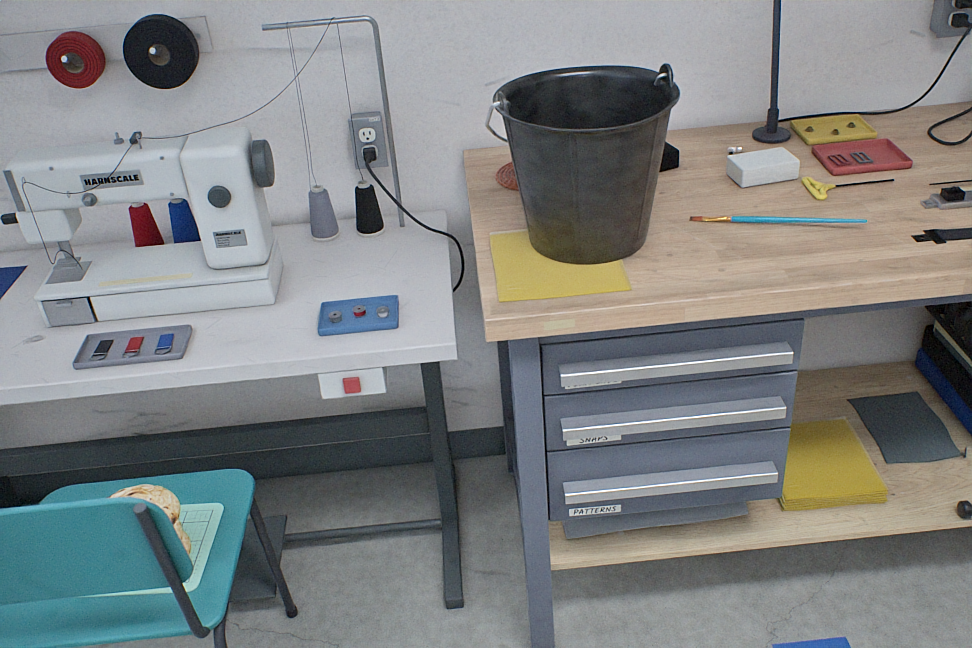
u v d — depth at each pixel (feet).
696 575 7.257
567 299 5.119
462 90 6.722
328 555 7.701
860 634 6.710
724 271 5.243
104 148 5.789
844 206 5.775
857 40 6.730
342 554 7.699
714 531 6.613
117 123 6.673
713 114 6.954
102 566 4.833
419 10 6.401
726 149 6.595
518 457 5.715
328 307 6.085
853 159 6.292
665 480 5.864
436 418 7.194
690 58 6.714
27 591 4.916
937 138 6.442
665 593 7.135
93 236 7.128
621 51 6.652
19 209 5.810
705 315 5.091
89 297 6.058
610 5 6.474
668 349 5.418
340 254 6.692
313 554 7.722
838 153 6.387
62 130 6.672
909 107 6.983
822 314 5.351
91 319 6.121
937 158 6.237
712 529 6.630
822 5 6.577
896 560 7.240
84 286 6.063
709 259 5.363
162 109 6.642
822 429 7.229
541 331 5.071
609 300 5.080
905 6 6.623
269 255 6.232
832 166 6.227
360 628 7.067
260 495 8.352
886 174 6.095
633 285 5.189
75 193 5.749
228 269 6.114
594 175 4.996
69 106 6.584
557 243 5.357
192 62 6.236
